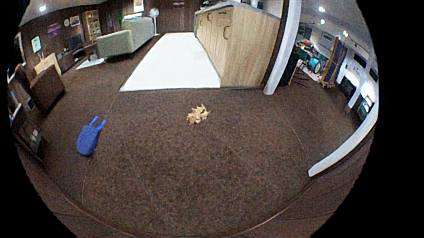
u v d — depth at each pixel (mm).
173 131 763
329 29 1381
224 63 1056
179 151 643
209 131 774
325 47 2275
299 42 3922
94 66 1727
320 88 1413
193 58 1864
